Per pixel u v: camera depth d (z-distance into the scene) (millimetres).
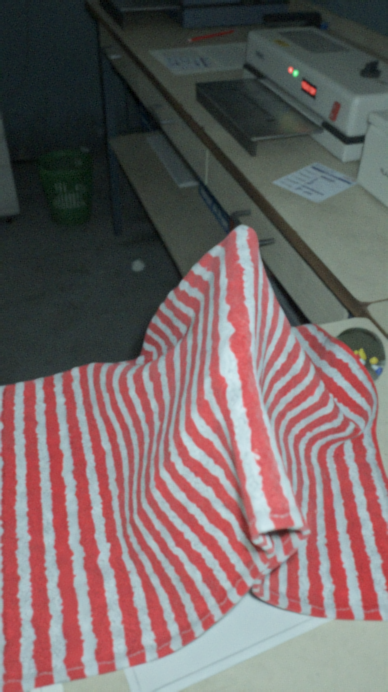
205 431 323
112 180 2311
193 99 1195
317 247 762
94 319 2043
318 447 482
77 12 2707
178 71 1336
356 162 969
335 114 934
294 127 993
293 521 269
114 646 376
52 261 2320
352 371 529
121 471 456
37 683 359
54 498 460
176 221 1735
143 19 1726
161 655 368
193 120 1113
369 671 372
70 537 434
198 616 364
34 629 384
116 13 1658
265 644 381
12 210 2447
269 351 386
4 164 2316
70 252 2373
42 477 475
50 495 462
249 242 383
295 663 374
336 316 786
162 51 1462
